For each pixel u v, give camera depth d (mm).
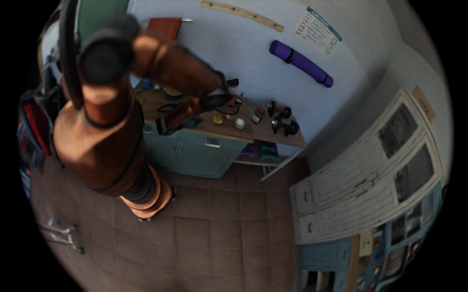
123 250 476
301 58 716
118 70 113
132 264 411
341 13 378
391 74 516
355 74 815
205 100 341
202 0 452
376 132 641
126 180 306
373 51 508
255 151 1352
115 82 137
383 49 403
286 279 746
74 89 96
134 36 114
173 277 532
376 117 890
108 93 142
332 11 402
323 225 943
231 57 835
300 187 1517
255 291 595
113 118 191
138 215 707
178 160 1068
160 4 403
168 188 985
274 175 1788
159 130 505
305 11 485
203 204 1245
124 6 266
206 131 772
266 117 1105
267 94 1103
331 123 1419
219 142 871
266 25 621
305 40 683
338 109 1223
